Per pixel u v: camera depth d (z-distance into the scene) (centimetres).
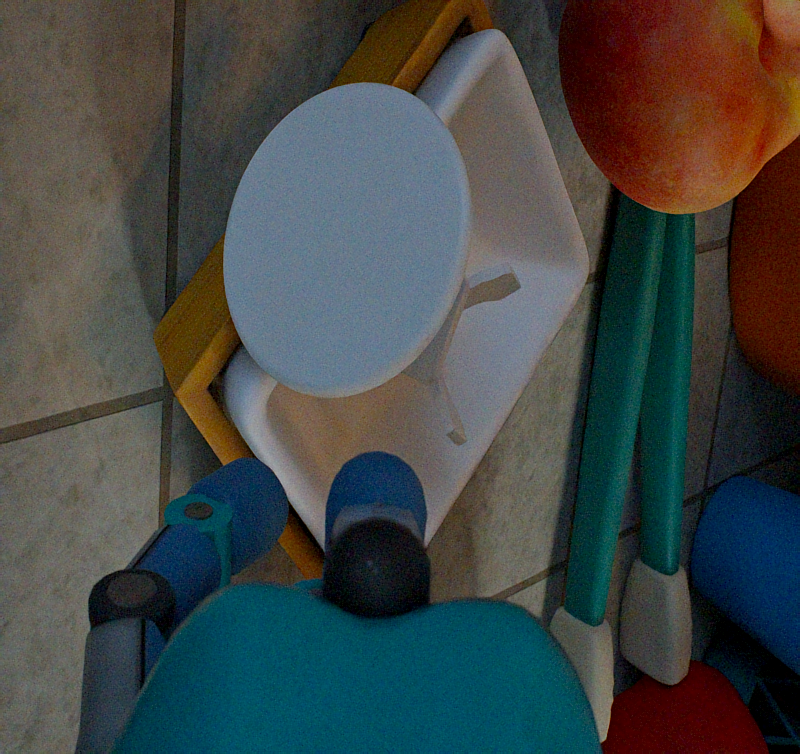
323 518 34.3
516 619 17.2
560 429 50.0
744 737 54.3
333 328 29.9
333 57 37.0
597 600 50.7
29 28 30.2
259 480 26.7
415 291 29.4
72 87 31.3
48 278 32.2
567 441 50.5
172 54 33.1
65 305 32.8
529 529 50.2
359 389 29.5
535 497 50.0
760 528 57.3
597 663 50.8
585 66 40.0
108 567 36.0
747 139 39.1
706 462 59.0
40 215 31.6
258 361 30.5
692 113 38.5
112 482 35.3
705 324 55.7
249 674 16.2
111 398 34.5
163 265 34.6
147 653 21.5
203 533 25.0
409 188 30.1
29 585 34.2
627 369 48.3
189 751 15.9
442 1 35.0
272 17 35.1
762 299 54.4
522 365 39.1
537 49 43.2
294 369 30.0
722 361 57.6
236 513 25.9
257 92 35.4
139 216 33.7
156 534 24.9
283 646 16.5
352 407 37.6
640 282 47.6
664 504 53.1
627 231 47.7
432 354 34.1
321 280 30.3
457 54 34.6
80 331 33.3
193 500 25.9
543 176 37.5
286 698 16.1
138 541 36.5
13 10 29.8
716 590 58.9
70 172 31.9
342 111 31.2
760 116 39.1
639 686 57.0
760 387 60.9
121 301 34.0
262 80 35.4
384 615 17.5
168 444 36.3
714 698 55.4
